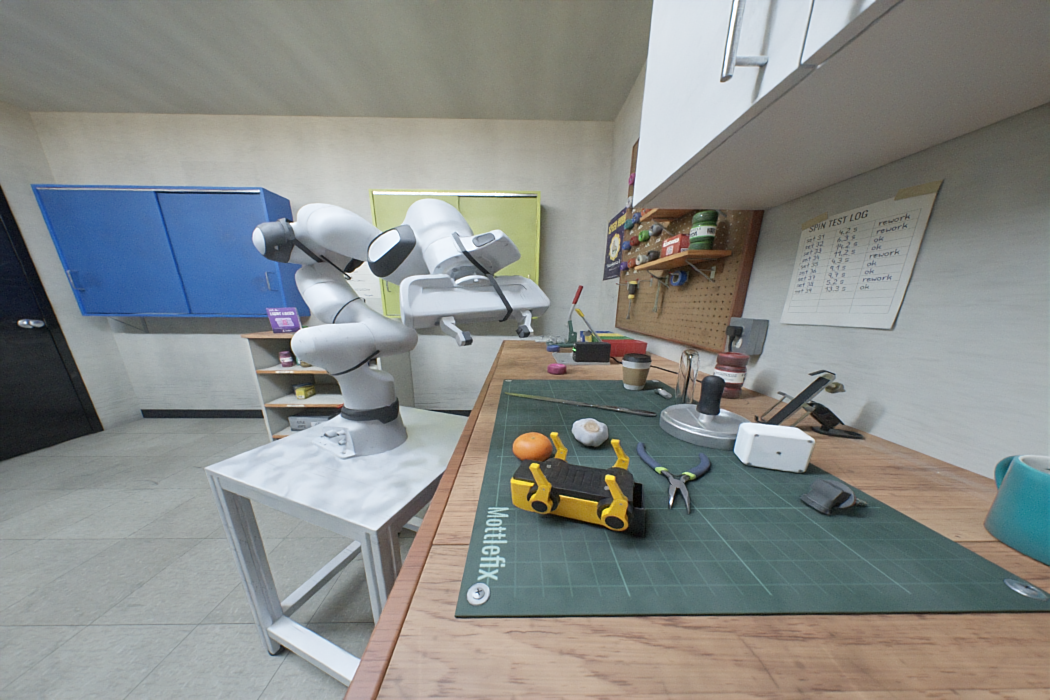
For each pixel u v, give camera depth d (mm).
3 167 1619
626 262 1426
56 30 1190
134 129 1733
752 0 318
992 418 347
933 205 398
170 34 1204
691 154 430
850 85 286
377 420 654
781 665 164
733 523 268
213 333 2069
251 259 1779
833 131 362
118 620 819
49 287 1781
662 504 293
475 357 2143
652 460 360
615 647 172
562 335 2108
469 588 205
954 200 378
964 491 321
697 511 283
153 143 1753
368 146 1772
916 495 313
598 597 199
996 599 200
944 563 228
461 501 299
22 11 1112
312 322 2057
